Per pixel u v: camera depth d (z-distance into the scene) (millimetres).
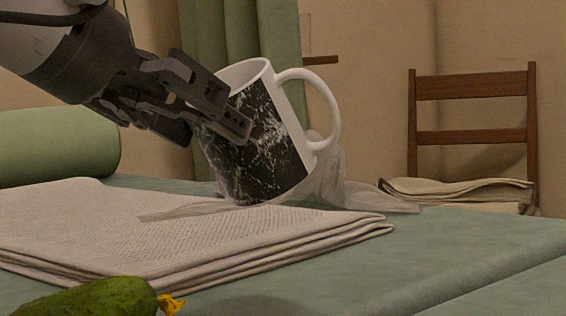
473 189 2224
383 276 765
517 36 2555
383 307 692
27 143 1464
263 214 1007
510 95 2476
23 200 1261
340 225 912
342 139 2522
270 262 818
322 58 2218
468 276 768
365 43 2567
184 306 715
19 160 1454
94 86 571
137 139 2048
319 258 851
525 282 713
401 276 760
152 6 2057
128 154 2033
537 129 2550
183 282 752
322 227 892
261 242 836
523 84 2460
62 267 822
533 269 753
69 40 548
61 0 542
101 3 527
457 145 2783
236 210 1047
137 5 2029
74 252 856
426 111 2779
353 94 2544
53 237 953
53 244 907
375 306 690
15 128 1462
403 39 2684
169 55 570
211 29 1953
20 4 524
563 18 2433
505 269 799
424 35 2752
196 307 710
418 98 2589
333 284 750
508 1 2561
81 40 553
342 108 2515
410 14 2700
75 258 827
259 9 1813
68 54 551
